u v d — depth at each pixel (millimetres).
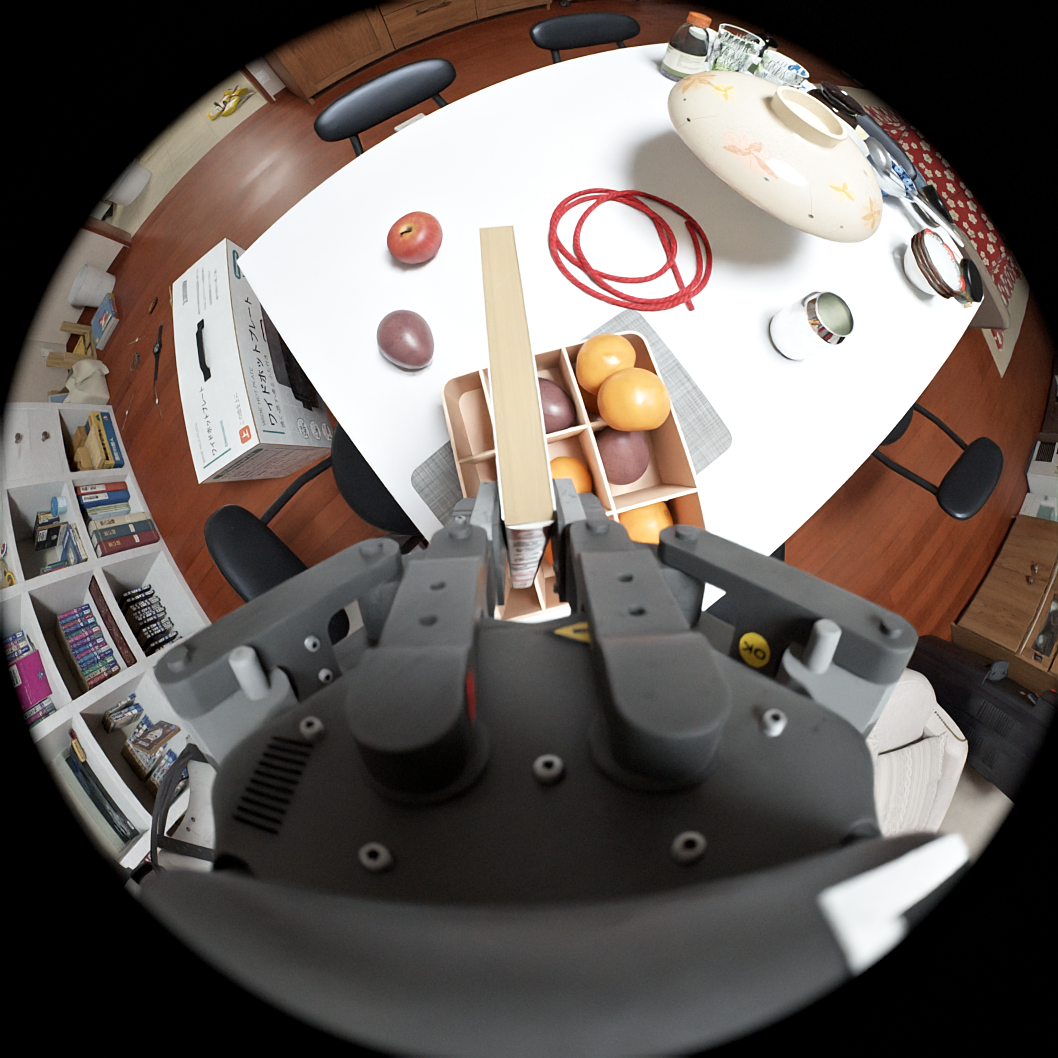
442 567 71
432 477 489
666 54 335
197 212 1030
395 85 437
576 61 395
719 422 479
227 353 742
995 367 1090
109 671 792
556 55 494
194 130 905
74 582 721
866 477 1178
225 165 995
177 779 298
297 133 994
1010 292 972
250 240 1071
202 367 732
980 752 665
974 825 582
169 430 1162
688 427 480
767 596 70
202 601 1242
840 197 242
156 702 860
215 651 55
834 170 229
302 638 69
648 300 455
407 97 475
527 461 113
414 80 441
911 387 468
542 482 112
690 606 90
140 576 1147
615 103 414
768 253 449
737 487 491
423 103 997
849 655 57
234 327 736
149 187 957
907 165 414
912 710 871
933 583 1227
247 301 803
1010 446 1141
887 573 1221
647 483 486
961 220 851
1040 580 795
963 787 799
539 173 438
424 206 445
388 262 456
